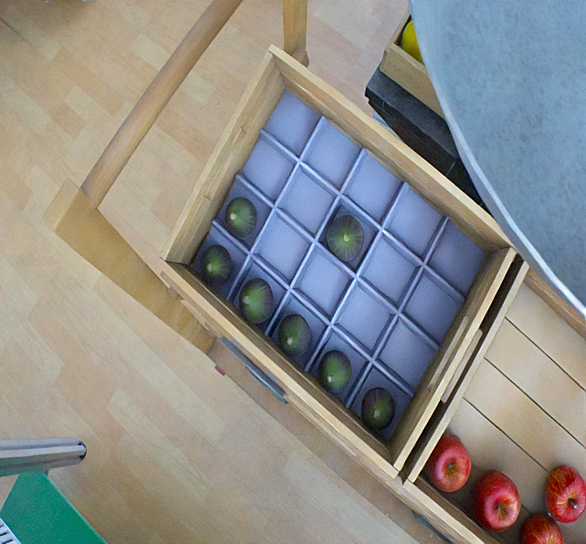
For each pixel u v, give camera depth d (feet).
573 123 0.739
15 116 4.795
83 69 4.907
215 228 2.233
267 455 4.062
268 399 3.789
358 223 2.046
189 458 4.053
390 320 2.075
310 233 2.148
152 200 4.565
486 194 0.551
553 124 0.738
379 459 1.778
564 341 1.979
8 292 4.366
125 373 4.208
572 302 0.484
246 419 4.129
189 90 4.826
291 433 3.733
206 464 4.043
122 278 1.847
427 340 2.029
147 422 4.116
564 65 0.765
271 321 2.140
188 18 5.031
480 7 0.765
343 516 3.948
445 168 2.595
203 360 4.238
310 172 2.137
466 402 2.043
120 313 4.327
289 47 2.286
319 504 3.971
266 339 2.102
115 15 5.061
